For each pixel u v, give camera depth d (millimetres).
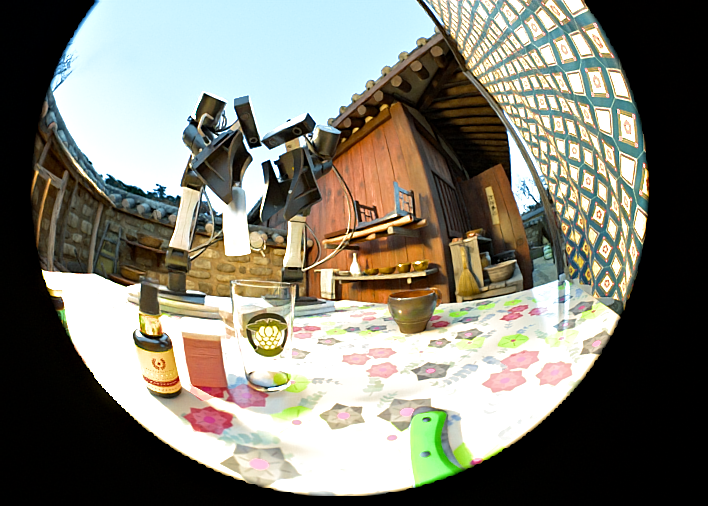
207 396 66
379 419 70
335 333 354
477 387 71
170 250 355
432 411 59
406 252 1449
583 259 113
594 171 78
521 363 65
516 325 155
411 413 70
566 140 140
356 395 117
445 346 199
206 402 56
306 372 172
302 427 60
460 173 3171
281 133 324
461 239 1130
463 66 566
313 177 304
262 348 135
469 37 324
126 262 964
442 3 273
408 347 234
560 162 198
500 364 88
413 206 1340
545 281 1579
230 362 158
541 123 211
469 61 506
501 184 1826
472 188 2212
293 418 72
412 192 1388
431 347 211
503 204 1757
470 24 254
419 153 1538
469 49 395
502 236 1682
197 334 116
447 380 108
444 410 55
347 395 118
